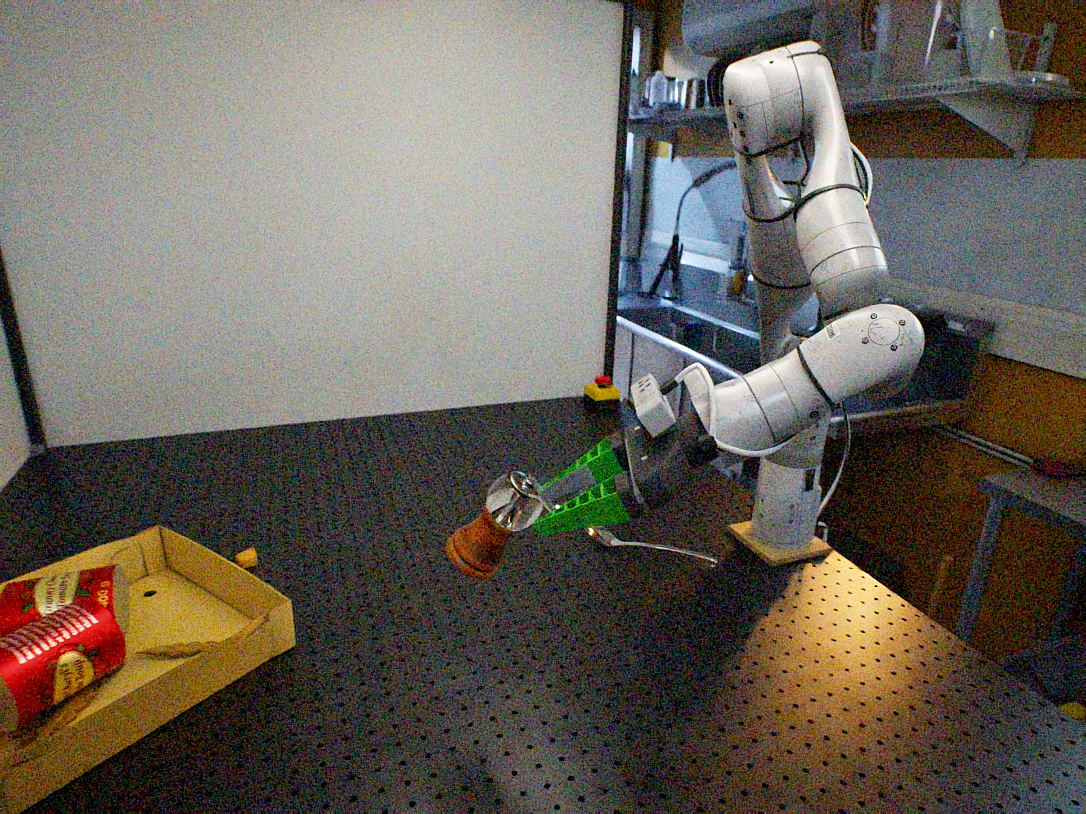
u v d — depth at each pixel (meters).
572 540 1.096
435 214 1.504
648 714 0.748
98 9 1.167
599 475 0.694
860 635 0.892
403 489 1.242
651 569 1.024
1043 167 1.756
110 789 0.630
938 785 0.672
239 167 1.328
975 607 1.566
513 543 1.080
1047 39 1.703
